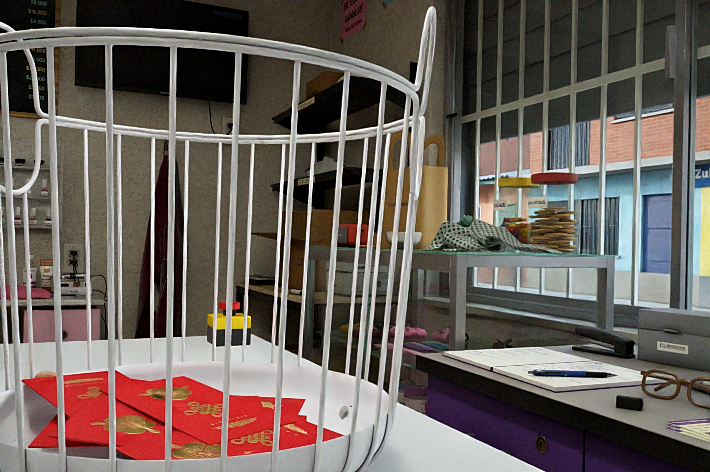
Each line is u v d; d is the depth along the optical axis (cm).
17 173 271.2
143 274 285.2
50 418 63.9
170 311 40.7
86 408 57.0
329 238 254.6
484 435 111.2
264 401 69.1
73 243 281.1
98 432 52.2
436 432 69.8
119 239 73.1
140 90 283.5
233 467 42.9
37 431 61.4
